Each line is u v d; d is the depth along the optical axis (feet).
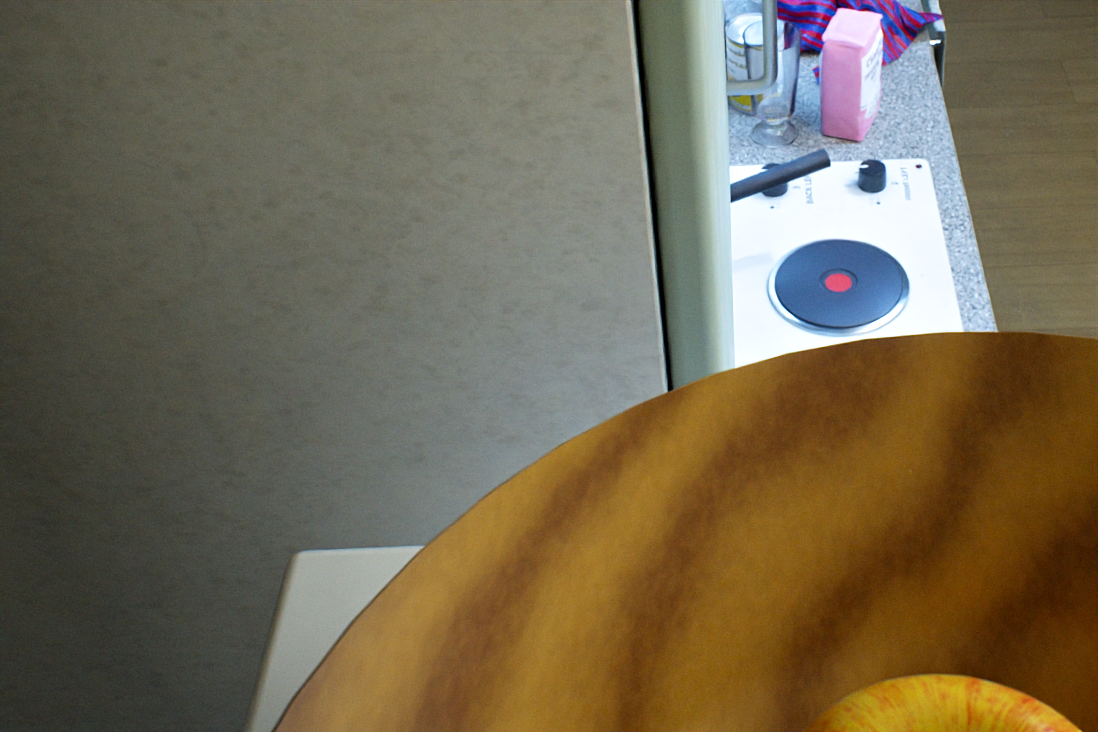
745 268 5.392
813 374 1.056
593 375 1.533
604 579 0.992
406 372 1.521
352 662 0.873
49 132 1.313
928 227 5.551
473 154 1.345
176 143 1.326
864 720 0.857
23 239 1.391
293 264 1.422
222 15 1.243
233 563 1.710
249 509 1.650
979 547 1.068
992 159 10.769
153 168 1.343
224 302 1.450
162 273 1.423
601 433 1.002
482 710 0.924
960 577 1.068
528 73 1.291
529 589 0.962
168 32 1.252
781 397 1.051
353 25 1.254
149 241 1.397
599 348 1.508
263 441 1.579
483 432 1.582
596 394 1.551
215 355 1.496
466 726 0.914
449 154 1.344
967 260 5.428
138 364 1.500
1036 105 11.296
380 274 1.434
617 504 1.003
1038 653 1.061
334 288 1.443
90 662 1.823
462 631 0.928
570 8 1.250
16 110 1.297
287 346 1.491
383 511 1.660
